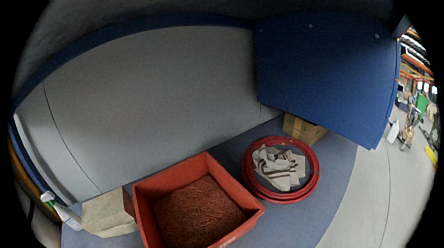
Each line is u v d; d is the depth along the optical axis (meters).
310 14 0.263
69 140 0.290
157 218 0.314
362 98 0.245
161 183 0.369
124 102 0.421
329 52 0.289
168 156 0.645
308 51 0.355
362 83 0.229
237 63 0.651
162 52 0.430
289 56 0.433
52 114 0.197
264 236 0.294
